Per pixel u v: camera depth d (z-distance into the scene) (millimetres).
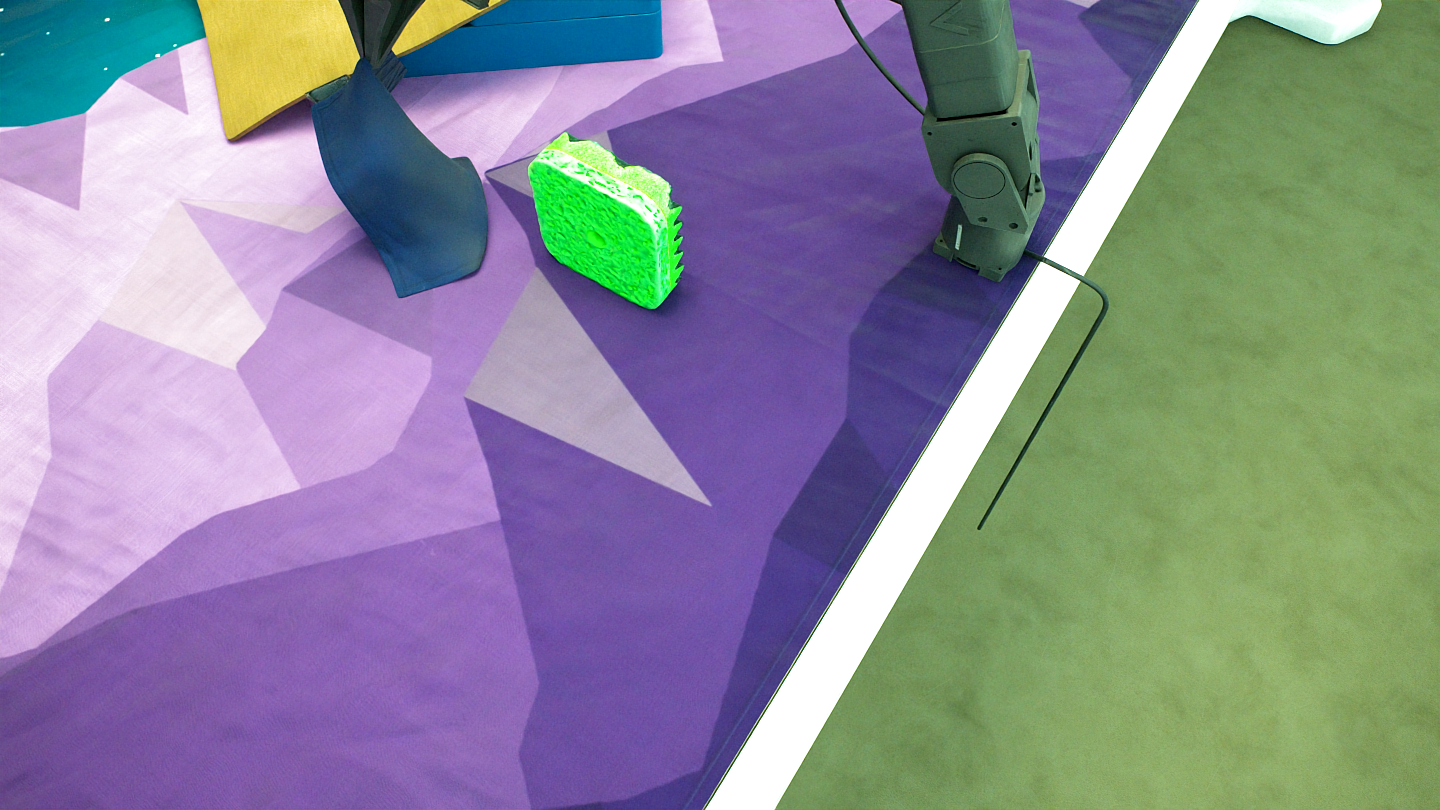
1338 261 1841
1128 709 1434
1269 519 1582
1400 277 1823
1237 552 1554
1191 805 1369
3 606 601
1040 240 746
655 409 672
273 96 777
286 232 746
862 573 619
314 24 785
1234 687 1450
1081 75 834
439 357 692
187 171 776
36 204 759
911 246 743
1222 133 2000
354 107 665
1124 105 817
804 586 611
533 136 796
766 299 718
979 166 627
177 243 740
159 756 559
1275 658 1471
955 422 672
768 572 615
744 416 670
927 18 565
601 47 824
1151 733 1417
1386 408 1685
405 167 681
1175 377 1713
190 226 748
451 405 673
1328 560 1548
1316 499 1600
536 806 547
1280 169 1953
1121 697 1442
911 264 734
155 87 822
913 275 729
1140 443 1649
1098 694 1444
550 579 612
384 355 692
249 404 672
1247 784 1383
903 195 767
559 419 668
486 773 556
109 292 718
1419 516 1586
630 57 836
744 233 748
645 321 708
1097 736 1415
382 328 703
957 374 687
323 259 734
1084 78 832
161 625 596
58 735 564
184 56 840
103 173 775
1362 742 1411
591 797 550
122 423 664
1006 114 603
